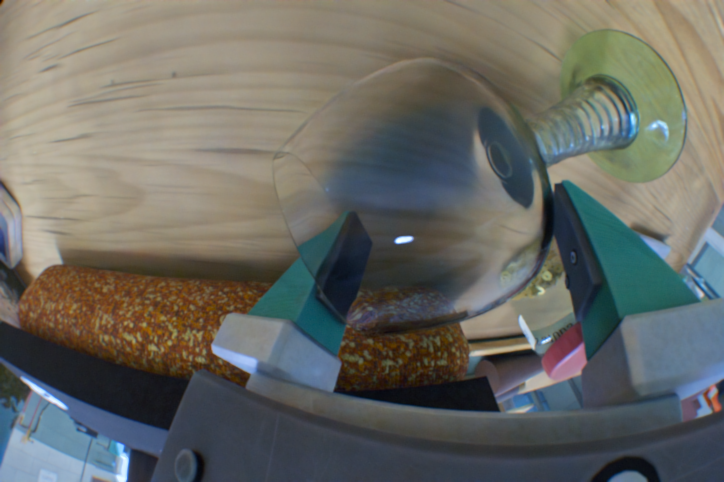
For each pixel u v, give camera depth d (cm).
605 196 15.1
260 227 13.9
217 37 7.7
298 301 5.8
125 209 11.7
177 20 6.7
